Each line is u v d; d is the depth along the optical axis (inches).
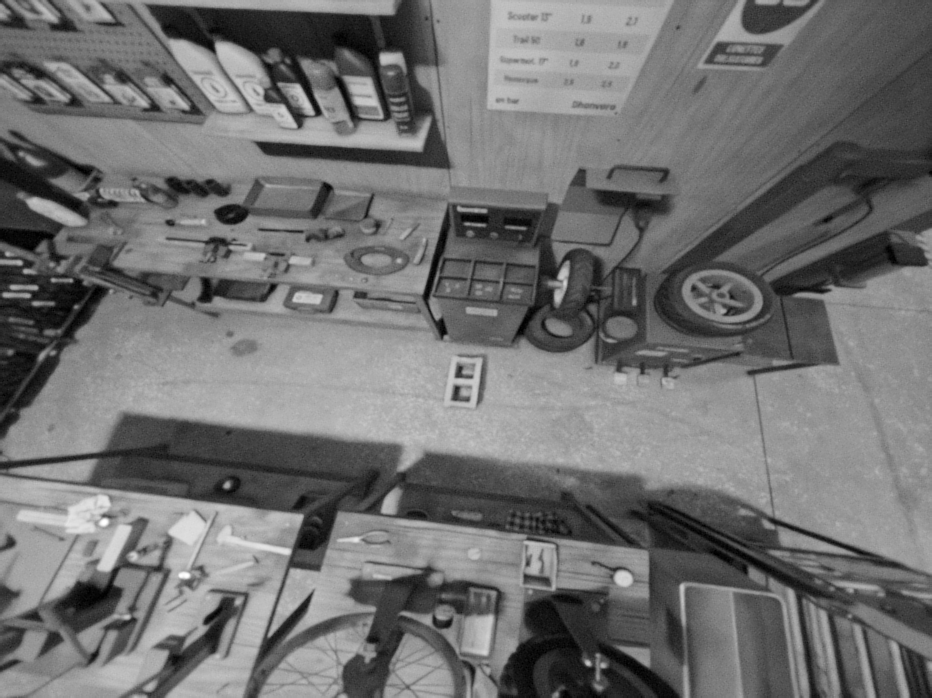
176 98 41.58
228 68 35.57
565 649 32.27
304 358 82.80
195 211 56.60
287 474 65.49
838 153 36.51
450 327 70.32
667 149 43.28
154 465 66.39
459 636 37.39
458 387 79.52
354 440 75.15
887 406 76.61
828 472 71.44
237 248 52.20
